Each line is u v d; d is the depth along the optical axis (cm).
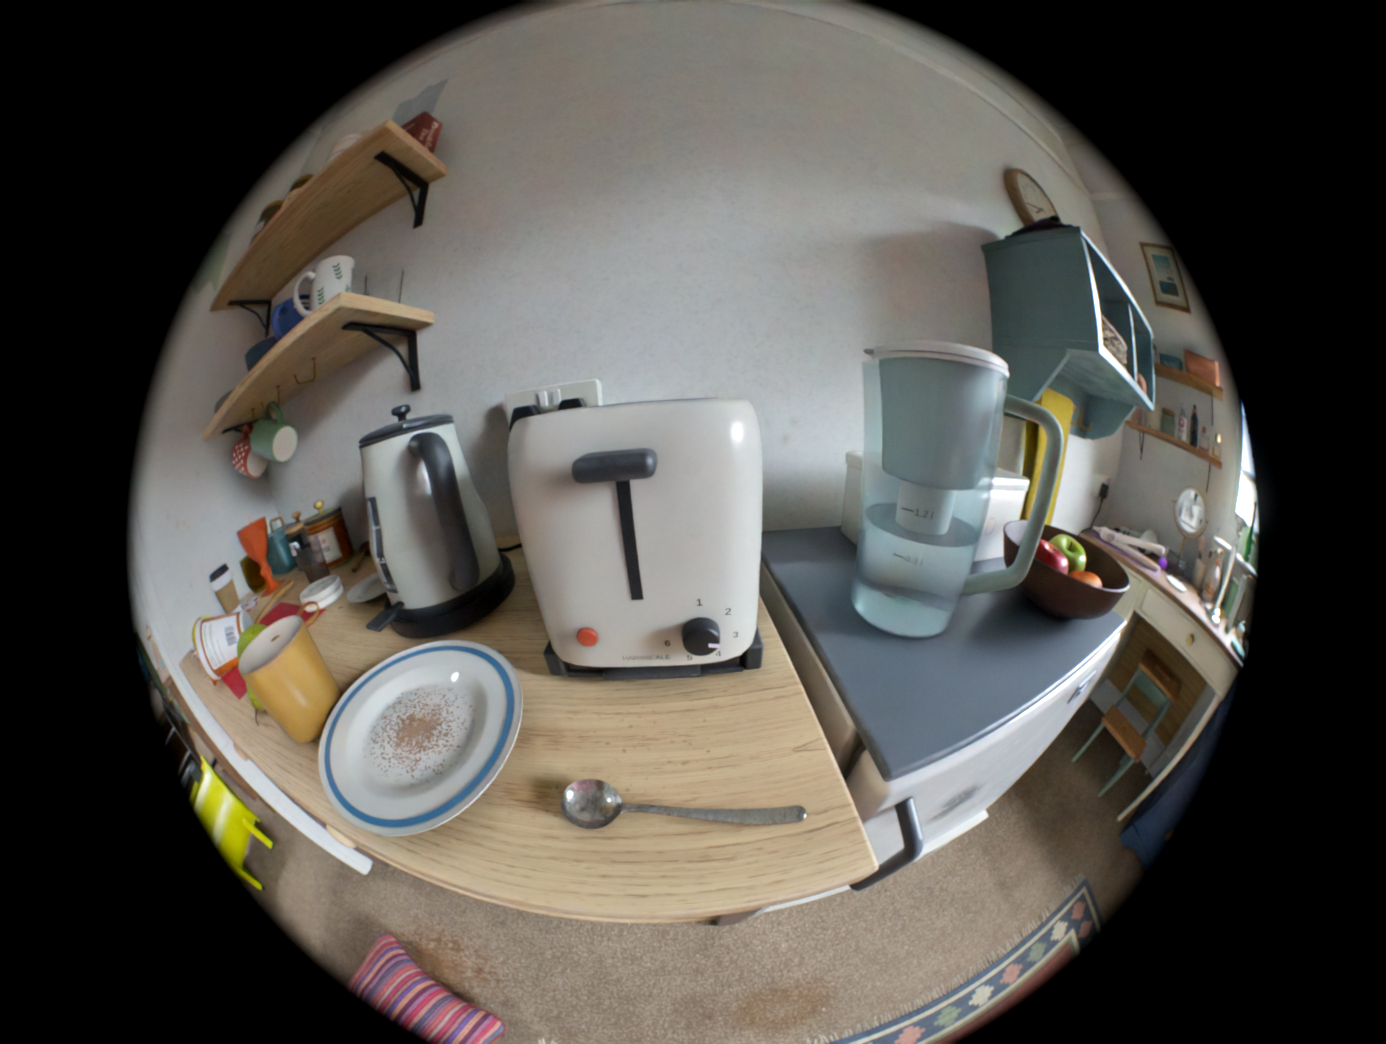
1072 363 33.4
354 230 24.0
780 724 19.8
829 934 39.8
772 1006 22.4
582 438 16.0
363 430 43.2
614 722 20.5
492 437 48.2
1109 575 20.5
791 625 33.9
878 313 44.7
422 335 39.0
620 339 44.6
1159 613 30.1
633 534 17.7
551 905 9.0
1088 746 53.4
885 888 47.8
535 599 34.9
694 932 45.5
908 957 25.3
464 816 12.6
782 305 44.0
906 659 24.2
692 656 21.4
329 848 27.2
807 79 19.6
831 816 13.4
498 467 50.3
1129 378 22.2
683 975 33.5
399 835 8.9
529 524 17.8
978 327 45.1
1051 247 20.1
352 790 10.1
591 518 17.4
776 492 56.5
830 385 49.7
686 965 36.3
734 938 43.2
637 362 46.3
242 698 11.1
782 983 28.8
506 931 37.9
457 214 30.4
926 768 16.4
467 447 48.2
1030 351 37.0
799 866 11.1
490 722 18.1
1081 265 15.9
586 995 24.9
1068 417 43.1
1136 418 43.4
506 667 22.8
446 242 32.5
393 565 25.1
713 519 17.8
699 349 46.2
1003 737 16.8
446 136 19.3
